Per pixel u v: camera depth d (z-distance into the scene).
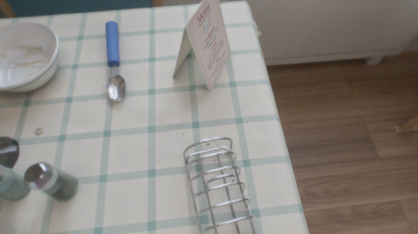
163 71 0.511
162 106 0.473
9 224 0.377
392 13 1.083
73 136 0.444
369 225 1.065
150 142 0.439
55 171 0.348
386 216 1.082
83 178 0.409
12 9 0.728
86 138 0.442
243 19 0.583
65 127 0.452
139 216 0.383
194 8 0.600
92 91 0.488
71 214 0.383
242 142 0.440
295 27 1.091
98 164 0.420
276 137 0.445
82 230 0.373
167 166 0.420
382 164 1.190
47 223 0.377
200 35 0.414
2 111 0.466
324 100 1.354
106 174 0.412
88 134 0.446
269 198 0.396
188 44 0.474
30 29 0.505
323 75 1.432
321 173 1.168
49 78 0.482
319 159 1.200
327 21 1.081
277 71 1.442
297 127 1.278
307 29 1.109
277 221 0.381
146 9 0.597
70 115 0.463
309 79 1.418
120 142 0.439
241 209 0.388
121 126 0.453
